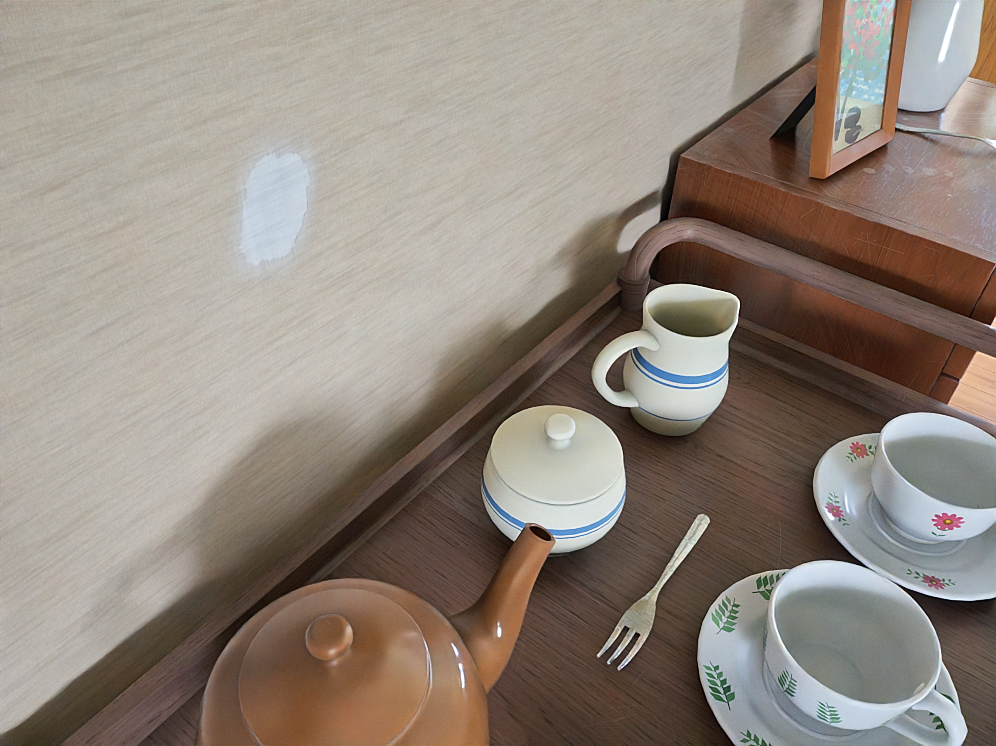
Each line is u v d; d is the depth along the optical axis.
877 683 0.457
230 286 0.418
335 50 0.407
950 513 0.500
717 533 0.558
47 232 0.328
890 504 0.531
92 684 0.462
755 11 0.827
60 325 0.350
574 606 0.511
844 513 0.559
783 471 0.603
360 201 0.470
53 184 0.321
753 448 0.620
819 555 0.547
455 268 0.582
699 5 0.717
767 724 0.449
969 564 0.536
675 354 0.572
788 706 0.460
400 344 0.567
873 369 0.781
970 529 0.510
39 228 0.324
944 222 0.710
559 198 0.662
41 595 0.405
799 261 0.696
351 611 0.362
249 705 0.336
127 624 0.465
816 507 0.578
